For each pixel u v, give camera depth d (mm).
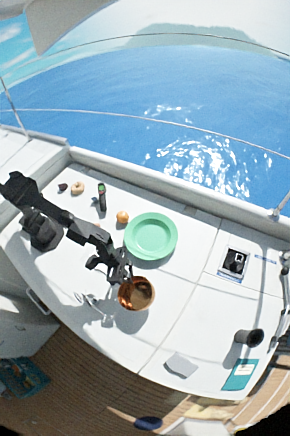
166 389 575
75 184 986
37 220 705
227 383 187
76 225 443
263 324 325
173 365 306
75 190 943
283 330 284
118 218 756
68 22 470
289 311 291
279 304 352
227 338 343
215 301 463
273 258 500
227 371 236
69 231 422
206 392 188
